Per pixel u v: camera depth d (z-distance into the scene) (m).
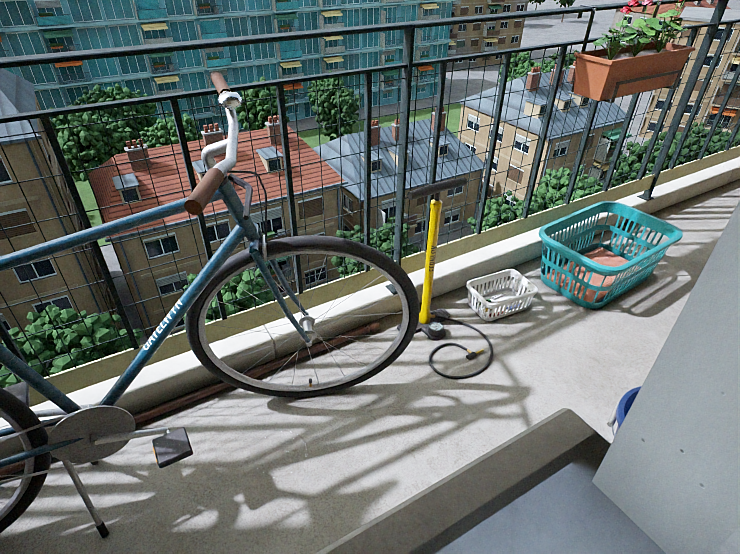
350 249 1.220
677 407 0.180
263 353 1.733
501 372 1.740
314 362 1.774
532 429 0.258
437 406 1.614
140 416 1.533
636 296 2.107
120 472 1.411
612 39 1.695
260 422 1.557
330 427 1.543
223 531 1.275
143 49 1.067
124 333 22.805
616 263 2.269
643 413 0.195
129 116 47.581
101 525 1.245
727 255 0.149
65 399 1.124
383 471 1.419
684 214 2.721
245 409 1.599
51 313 20.899
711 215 2.714
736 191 2.967
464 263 2.129
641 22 1.737
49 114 1.051
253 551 1.235
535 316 1.994
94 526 1.284
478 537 0.211
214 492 1.363
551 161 40.596
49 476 1.399
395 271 1.299
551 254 2.210
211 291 1.251
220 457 1.453
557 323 1.959
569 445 0.249
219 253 1.129
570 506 0.223
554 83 1.821
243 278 24.584
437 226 1.666
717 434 0.170
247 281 24.438
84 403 1.490
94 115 43.549
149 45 1.096
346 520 1.301
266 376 1.717
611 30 1.694
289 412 1.590
